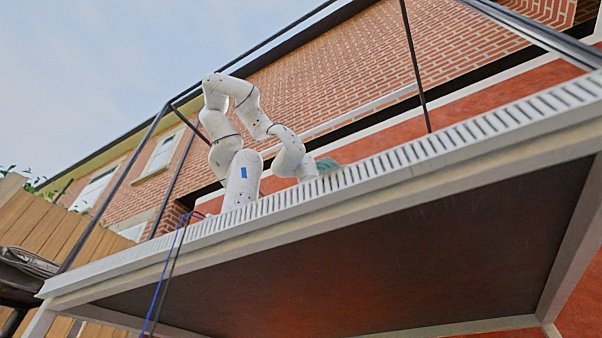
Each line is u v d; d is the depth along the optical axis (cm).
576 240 52.1
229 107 449.7
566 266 60.0
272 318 97.5
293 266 64.8
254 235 49.6
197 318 95.8
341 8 417.5
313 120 294.9
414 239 56.1
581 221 48.1
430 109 224.6
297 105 334.9
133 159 118.0
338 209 43.5
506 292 80.8
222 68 137.3
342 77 322.7
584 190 44.0
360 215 42.7
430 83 237.6
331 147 258.2
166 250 54.1
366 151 231.3
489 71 742.5
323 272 67.7
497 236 55.7
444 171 38.2
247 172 74.6
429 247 58.9
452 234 54.8
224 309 88.7
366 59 321.1
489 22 249.8
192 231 53.8
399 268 66.8
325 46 408.7
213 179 323.8
